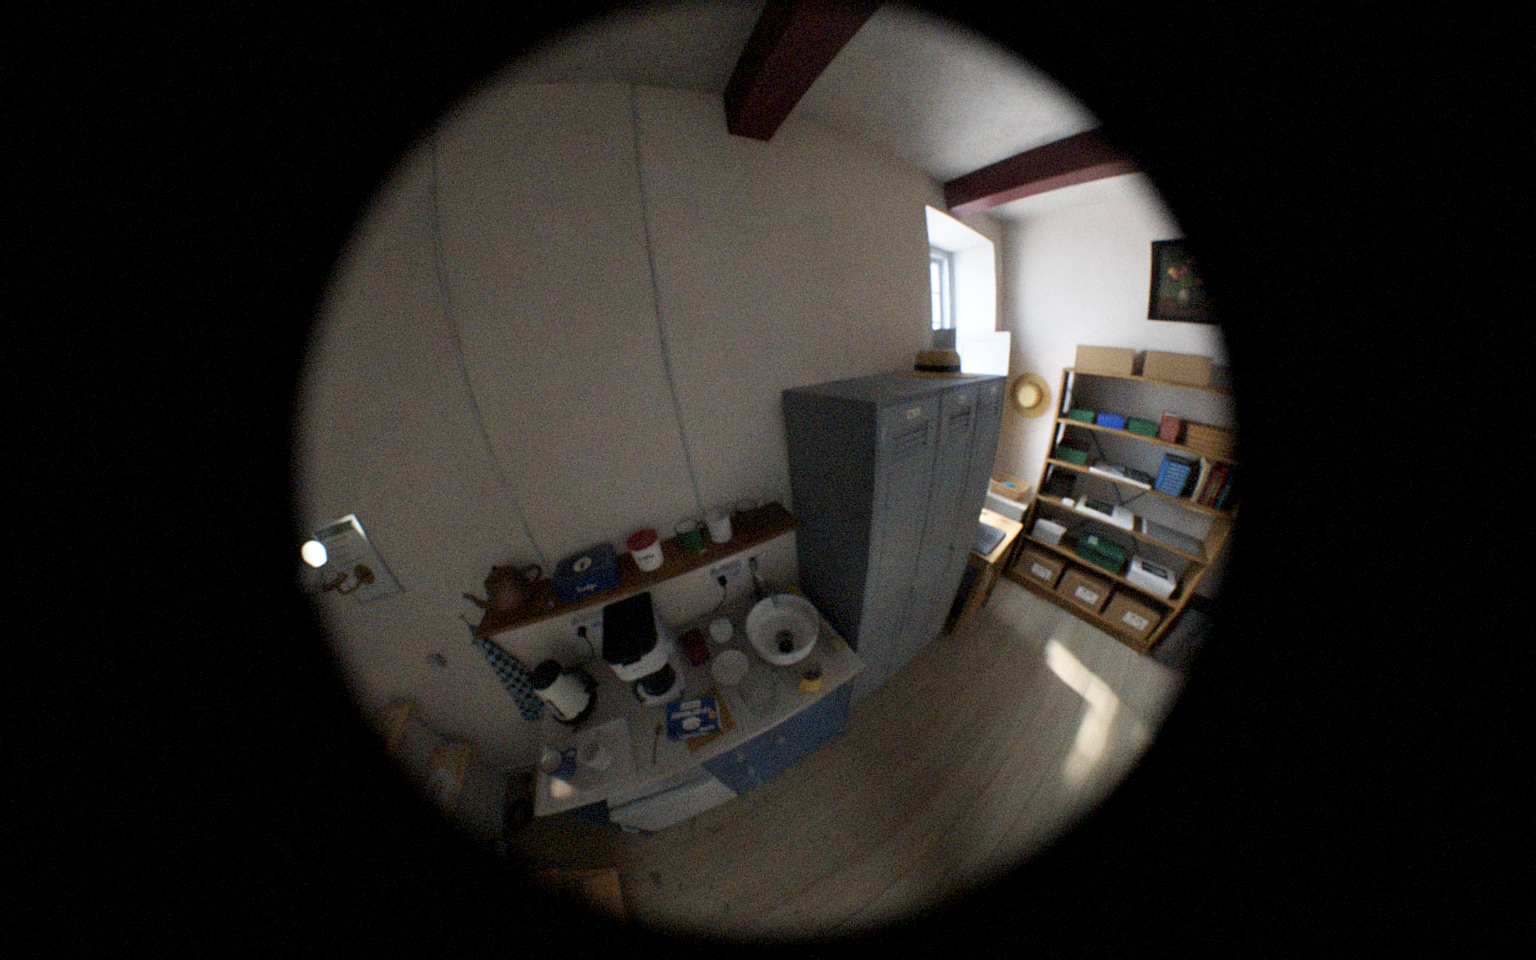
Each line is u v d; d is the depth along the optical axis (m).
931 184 1.027
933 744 1.014
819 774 1.004
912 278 1.140
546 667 0.673
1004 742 0.892
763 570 1.226
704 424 0.908
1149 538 0.902
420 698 0.593
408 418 0.475
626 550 0.902
